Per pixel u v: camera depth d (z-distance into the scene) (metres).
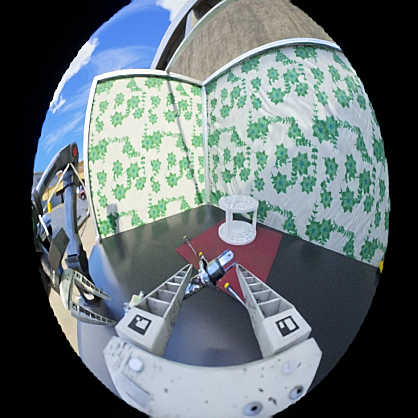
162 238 0.566
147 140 0.636
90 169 0.401
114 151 0.501
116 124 0.466
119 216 0.586
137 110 0.537
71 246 0.130
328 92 0.176
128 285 0.283
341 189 0.254
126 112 0.490
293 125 0.397
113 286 0.256
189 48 0.910
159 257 0.435
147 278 0.329
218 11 0.133
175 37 1.400
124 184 0.586
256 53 0.376
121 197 0.583
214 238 0.553
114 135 0.476
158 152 0.704
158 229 0.652
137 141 0.592
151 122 0.624
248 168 0.670
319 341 0.069
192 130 0.841
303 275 0.276
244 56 0.428
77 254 0.142
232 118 0.678
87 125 0.300
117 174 0.543
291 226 0.504
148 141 0.642
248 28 0.336
